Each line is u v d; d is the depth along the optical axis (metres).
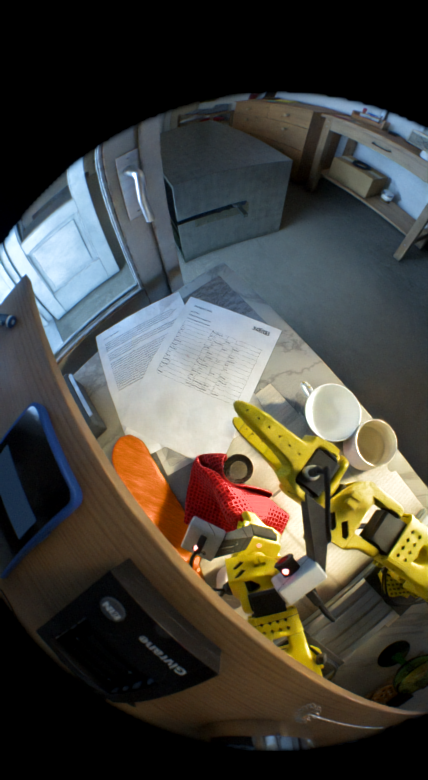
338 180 1.510
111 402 0.525
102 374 0.533
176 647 0.105
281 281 1.490
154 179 0.340
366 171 1.327
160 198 0.396
